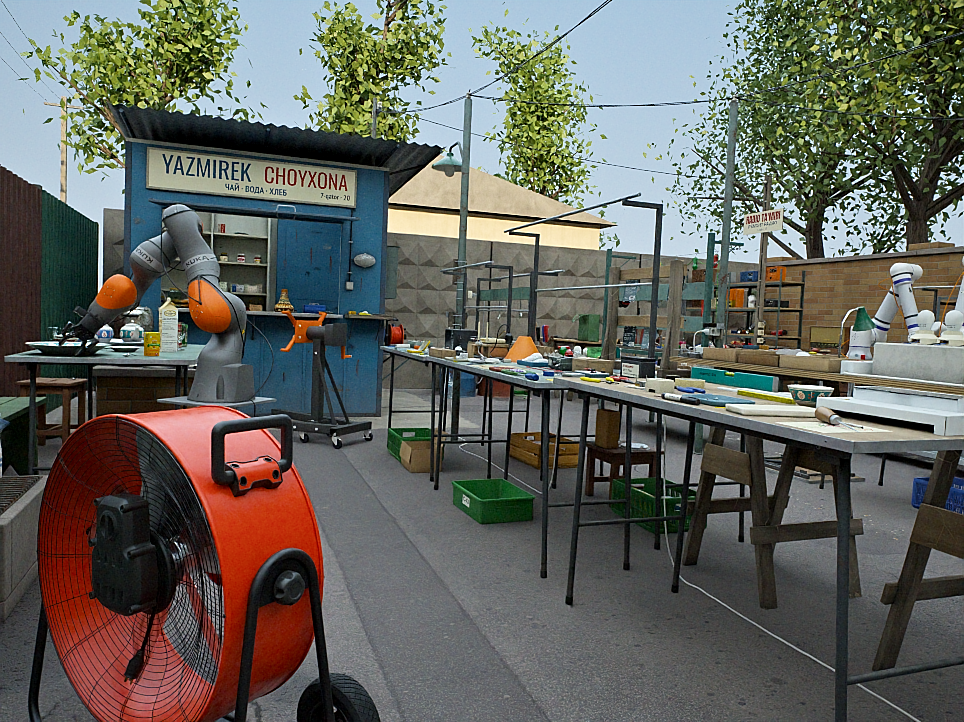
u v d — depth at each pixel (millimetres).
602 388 2062
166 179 5799
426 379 8925
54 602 1541
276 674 1361
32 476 2575
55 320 5673
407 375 8836
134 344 3727
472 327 9062
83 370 6864
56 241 5640
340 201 6293
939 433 1361
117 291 2797
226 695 1251
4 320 4388
